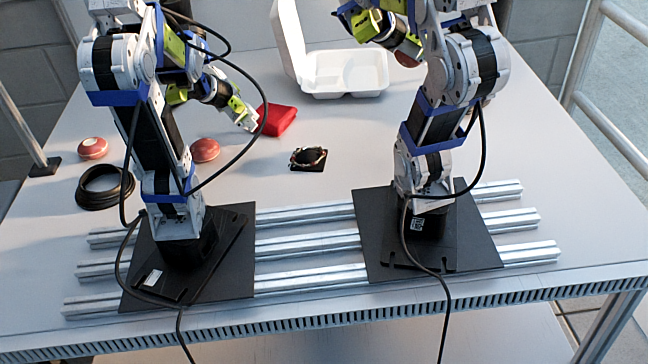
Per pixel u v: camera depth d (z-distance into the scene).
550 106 1.170
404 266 0.805
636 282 0.825
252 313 0.815
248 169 1.091
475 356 1.245
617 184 0.960
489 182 0.952
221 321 0.809
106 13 0.622
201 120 1.253
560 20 1.644
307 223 0.949
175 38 0.749
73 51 1.536
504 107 1.183
